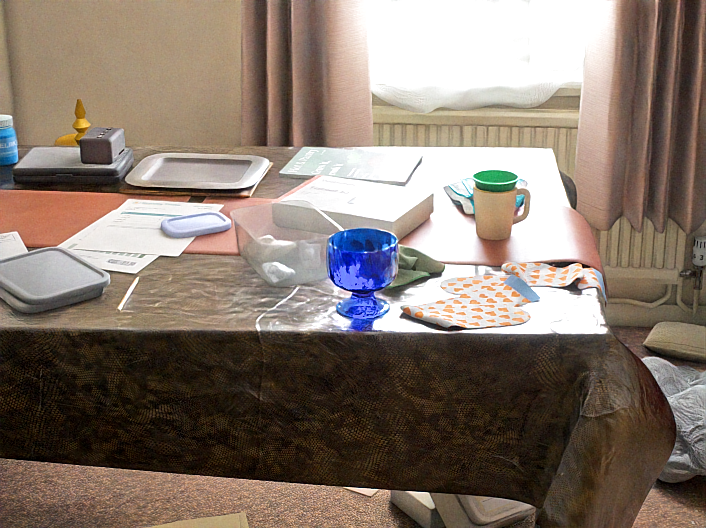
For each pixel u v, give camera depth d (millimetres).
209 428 2208
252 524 2954
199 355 2161
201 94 3825
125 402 2197
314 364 2157
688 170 3562
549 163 2982
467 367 2147
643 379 2186
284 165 2994
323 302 2262
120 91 3847
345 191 2650
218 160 2974
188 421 2205
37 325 2170
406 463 2224
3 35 3789
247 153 3081
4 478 3144
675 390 3210
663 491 3069
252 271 2397
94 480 3134
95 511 3007
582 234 2551
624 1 3403
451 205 2726
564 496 2108
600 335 2120
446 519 2859
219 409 2194
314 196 2622
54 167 2876
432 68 3898
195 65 3795
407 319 2191
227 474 2241
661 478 3076
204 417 2201
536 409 2182
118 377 2180
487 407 2179
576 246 2469
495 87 3695
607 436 2127
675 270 3812
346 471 2231
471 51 3714
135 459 2236
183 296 2291
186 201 2762
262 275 2379
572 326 2155
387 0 3722
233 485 3111
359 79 3625
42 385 2191
